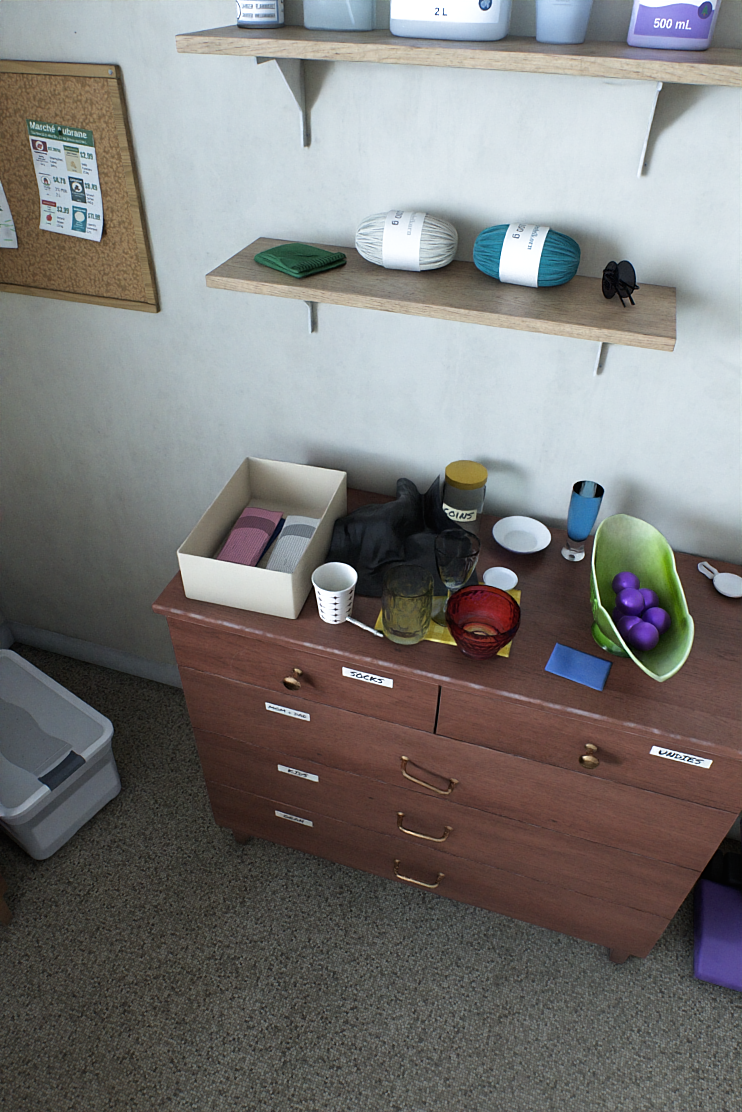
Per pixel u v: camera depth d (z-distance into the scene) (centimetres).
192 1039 147.9
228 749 147.3
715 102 93.9
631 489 132.4
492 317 100.5
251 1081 142.6
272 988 155.6
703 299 109.1
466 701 115.7
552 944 163.3
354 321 128.8
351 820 149.8
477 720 117.8
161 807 187.8
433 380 131.2
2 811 158.1
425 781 133.0
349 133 109.9
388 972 158.4
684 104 95.1
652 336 95.5
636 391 121.0
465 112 103.5
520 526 138.7
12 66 117.5
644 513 134.7
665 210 103.4
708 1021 151.6
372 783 138.8
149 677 219.3
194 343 141.8
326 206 117.8
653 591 116.0
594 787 119.3
